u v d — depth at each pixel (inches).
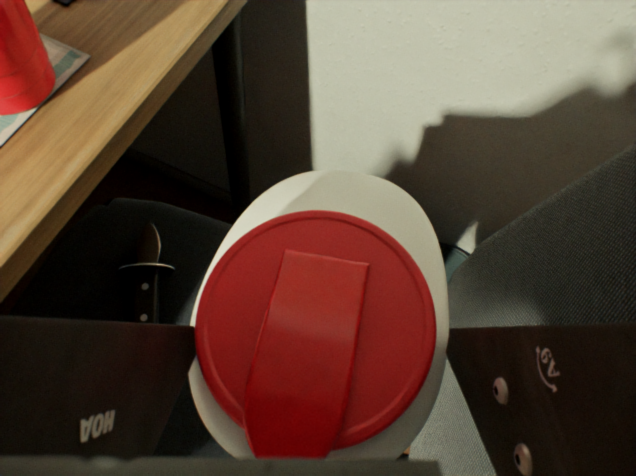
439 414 11.50
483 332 4.23
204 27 12.81
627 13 14.71
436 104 21.42
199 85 28.04
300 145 29.27
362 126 25.05
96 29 12.06
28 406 2.35
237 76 21.09
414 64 19.91
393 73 20.85
